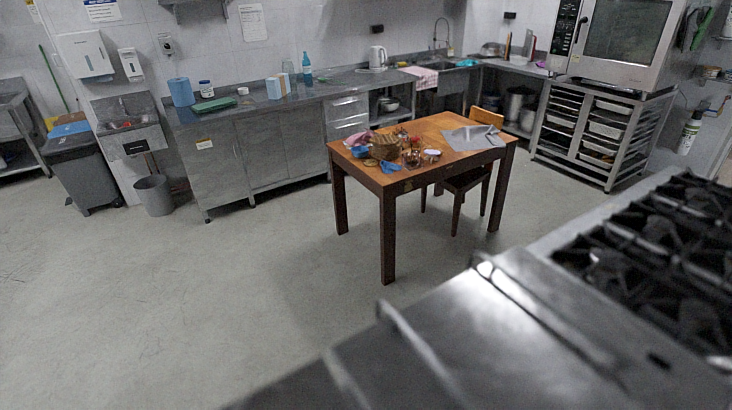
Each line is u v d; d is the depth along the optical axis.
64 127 3.161
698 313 0.974
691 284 1.079
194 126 2.528
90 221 3.054
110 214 3.138
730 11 2.450
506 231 2.728
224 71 3.107
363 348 0.962
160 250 2.685
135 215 3.109
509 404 0.818
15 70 3.742
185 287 2.349
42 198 3.433
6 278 2.466
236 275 2.431
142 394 1.730
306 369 0.915
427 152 2.063
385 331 1.005
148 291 2.327
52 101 4.045
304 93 3.016
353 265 2.475
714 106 2.809
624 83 2.674
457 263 2.452
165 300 2.256
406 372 0.898
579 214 2.877
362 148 2.213
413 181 1.995
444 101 4.658
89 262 2.592
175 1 2.535
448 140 2.332
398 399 0.840
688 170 1.679
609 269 1.184
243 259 2.568
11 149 4.032
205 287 2.344
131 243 2.770
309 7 3.233
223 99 2.860
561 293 1.094
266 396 0.857
